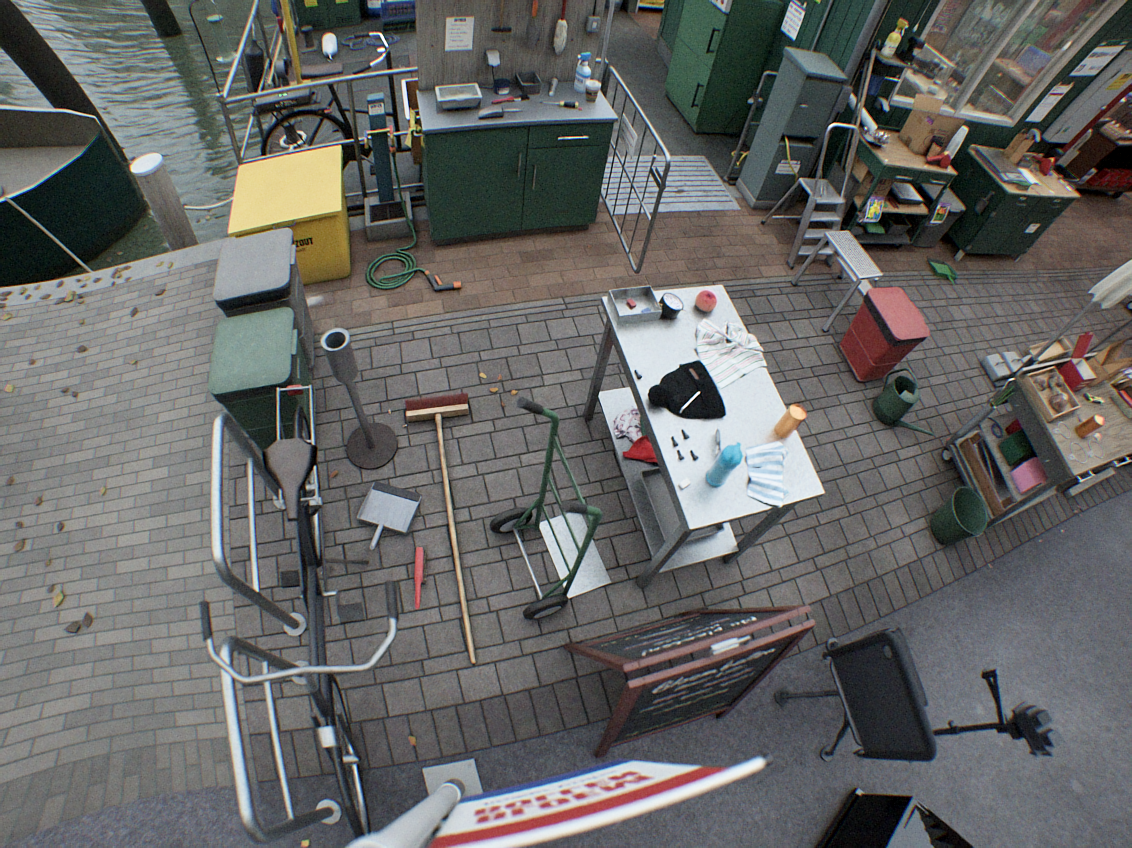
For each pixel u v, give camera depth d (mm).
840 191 3668
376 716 2195
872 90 3283
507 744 2214
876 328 3103
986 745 2330
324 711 1513
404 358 3092
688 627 2027
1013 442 2639
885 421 3248
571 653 2444
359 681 2258
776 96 3463
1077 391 2512
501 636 2442
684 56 4334
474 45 2775
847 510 2952
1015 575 2852
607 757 2226
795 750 2294
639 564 2678
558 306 3394
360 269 3379
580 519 2750
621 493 2849
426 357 3112
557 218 3562
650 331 2249
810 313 3649
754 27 3696
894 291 3125
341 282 3312
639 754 2245
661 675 1501
